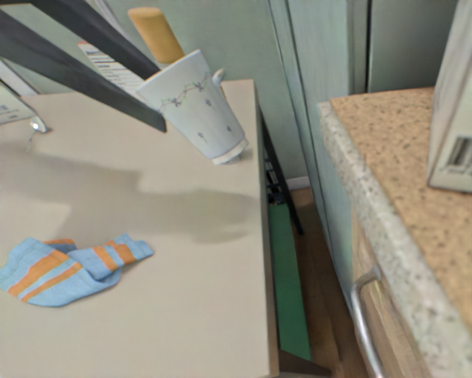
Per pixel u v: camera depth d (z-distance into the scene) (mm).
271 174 1400
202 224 341
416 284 81
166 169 417
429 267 84
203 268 297
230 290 280
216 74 188
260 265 301
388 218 98
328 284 1135
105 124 507
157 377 225
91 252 277
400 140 127
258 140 498
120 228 334
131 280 286
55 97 582
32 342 242
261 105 1071
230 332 251
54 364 230
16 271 253
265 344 244
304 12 250
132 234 328
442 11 147
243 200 373
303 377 491
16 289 257
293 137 1247
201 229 336
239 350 240
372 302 286
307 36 269
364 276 201
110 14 486
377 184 111
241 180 402
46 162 423
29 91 807
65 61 156
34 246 247
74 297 260
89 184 390
